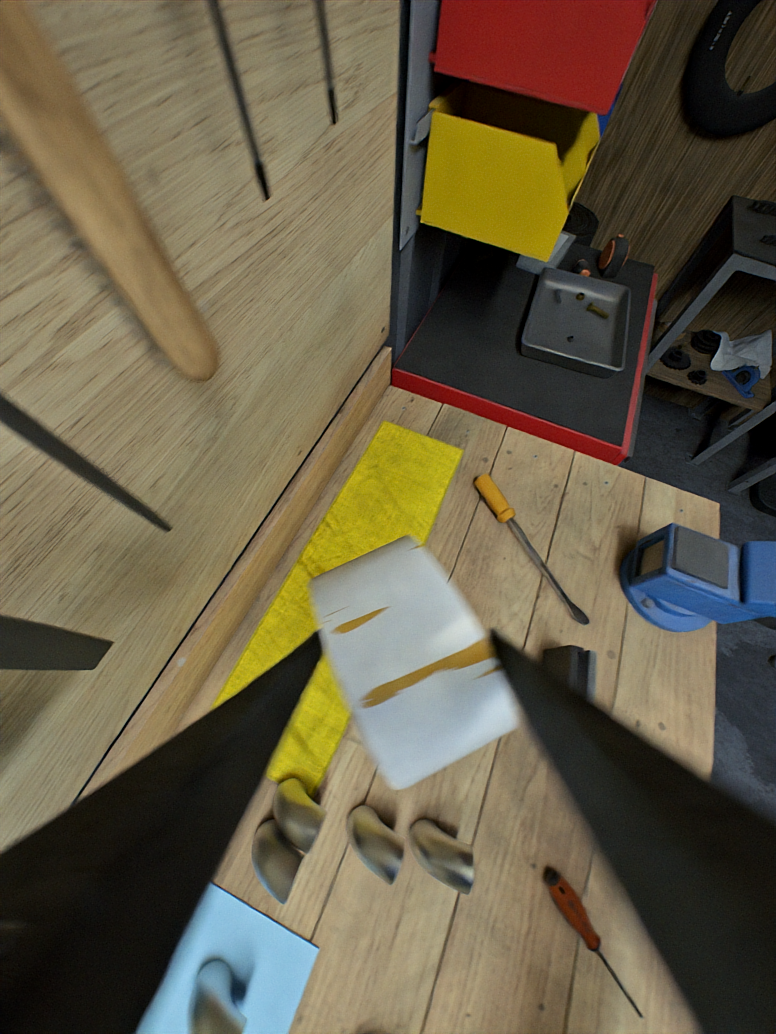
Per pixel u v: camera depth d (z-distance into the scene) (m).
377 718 0.123
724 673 1.397
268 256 0.295
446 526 0.621
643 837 0.053
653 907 0.051
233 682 0.499
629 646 0.546
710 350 1.599
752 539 1.665
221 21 0.150
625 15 0.348
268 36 0.221
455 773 0.465
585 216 1.379
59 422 0.198
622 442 0.722
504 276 0.954
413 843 0.414
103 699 0.318
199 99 0.199
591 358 0.824
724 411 1.952
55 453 0.156
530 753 0.479
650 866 0.051
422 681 0.126
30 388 0.180
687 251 1.471
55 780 0.301
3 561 0.199
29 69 0.108
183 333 0.187
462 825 0.442
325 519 0.615
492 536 0.617
